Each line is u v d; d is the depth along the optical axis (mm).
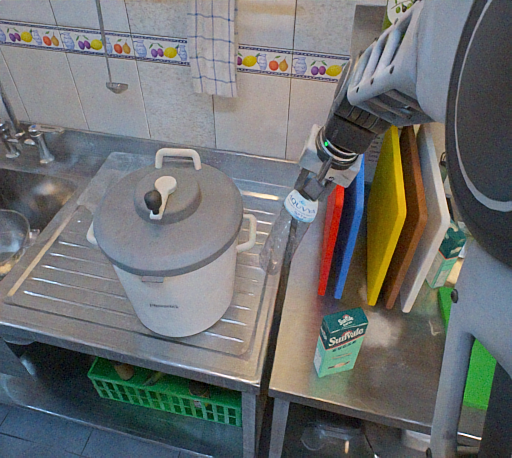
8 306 1002
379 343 940
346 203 1035
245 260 1126
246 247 849
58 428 1647
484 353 905
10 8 1184
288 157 1304
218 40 1022
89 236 860
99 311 1002
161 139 1375
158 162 912
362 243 1168
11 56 1294
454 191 154
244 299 1033
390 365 901
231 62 1053
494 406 156
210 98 1228
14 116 1342
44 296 1030
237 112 1238
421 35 216
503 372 150
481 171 130
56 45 1229
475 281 151
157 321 892
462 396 172
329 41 1037
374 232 1042
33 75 1323
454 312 167
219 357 912
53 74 1302
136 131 1377
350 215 879
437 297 1035
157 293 800
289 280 1069
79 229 1206
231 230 798
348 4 970
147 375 1577
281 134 1253
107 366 1553
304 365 899
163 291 794
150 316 885
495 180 122
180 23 1096
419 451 1412
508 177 115
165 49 1156
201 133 1321
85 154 1466
